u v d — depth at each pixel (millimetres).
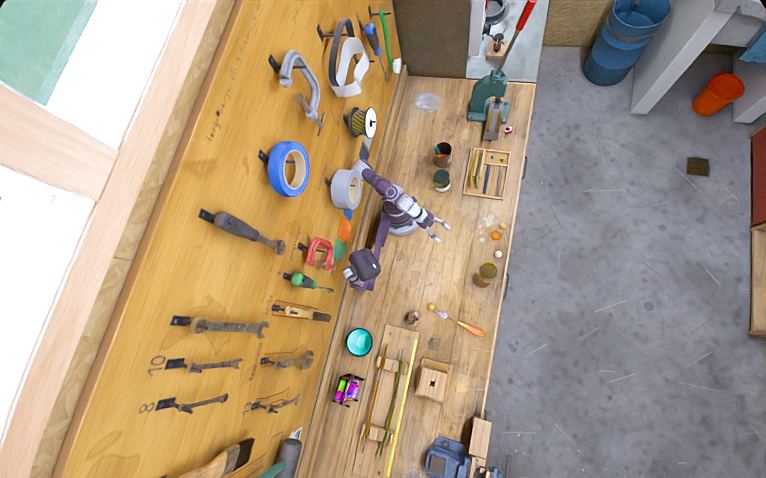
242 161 617
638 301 1999
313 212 932
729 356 1847
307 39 747
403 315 1364
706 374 1848
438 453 1158
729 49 2216
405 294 1383
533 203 2264
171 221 493
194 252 546
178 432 584
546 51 2523
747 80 2061
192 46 491
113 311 454
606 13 2200
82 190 389
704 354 1872
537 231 2214
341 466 1271
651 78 2063
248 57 583
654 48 2096
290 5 667
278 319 852
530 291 2132
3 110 310
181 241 517
